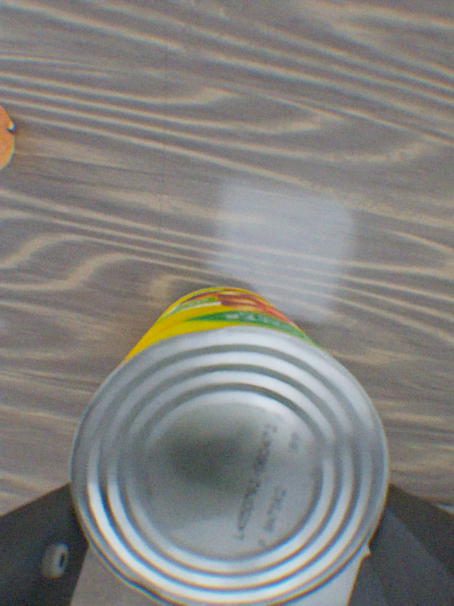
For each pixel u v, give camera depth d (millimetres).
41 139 176
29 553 71
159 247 183
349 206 182
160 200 180
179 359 87
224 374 88
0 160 165
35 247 182
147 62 172
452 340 191
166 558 94
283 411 89
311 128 177
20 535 77
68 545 89
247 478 91
